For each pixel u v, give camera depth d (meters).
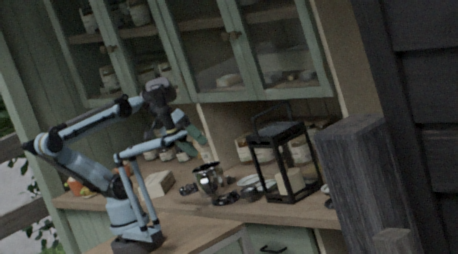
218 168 4.100
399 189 2.441
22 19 4.657
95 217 4.624
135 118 5.034
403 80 2.331
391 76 2.333
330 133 2.407
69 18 4.795
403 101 2.341
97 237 4.693
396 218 2.441
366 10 2.300
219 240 3.569
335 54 3.697
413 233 2.477
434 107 2.305
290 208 3.730
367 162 2.375
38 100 4.725
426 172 2.392
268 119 4.469
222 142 4.370
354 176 2.394
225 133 4.377
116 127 4.974
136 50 4.960
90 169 3.508
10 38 4.628
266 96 3.962
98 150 4.923
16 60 4.651
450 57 2.230
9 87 4.595
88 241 4.757
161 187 4.294
